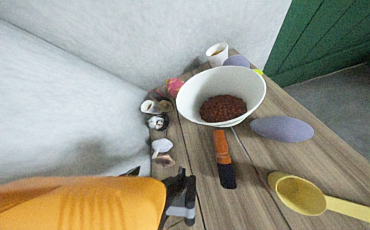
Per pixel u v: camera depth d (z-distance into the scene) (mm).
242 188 167
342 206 105
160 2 188
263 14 238
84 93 231
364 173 118
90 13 186
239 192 167
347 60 604
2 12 167
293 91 823
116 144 238
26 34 193
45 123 161
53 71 202
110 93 291
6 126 132
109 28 213
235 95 210
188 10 206
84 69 259
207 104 241
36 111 159
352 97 653
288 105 180
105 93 277
